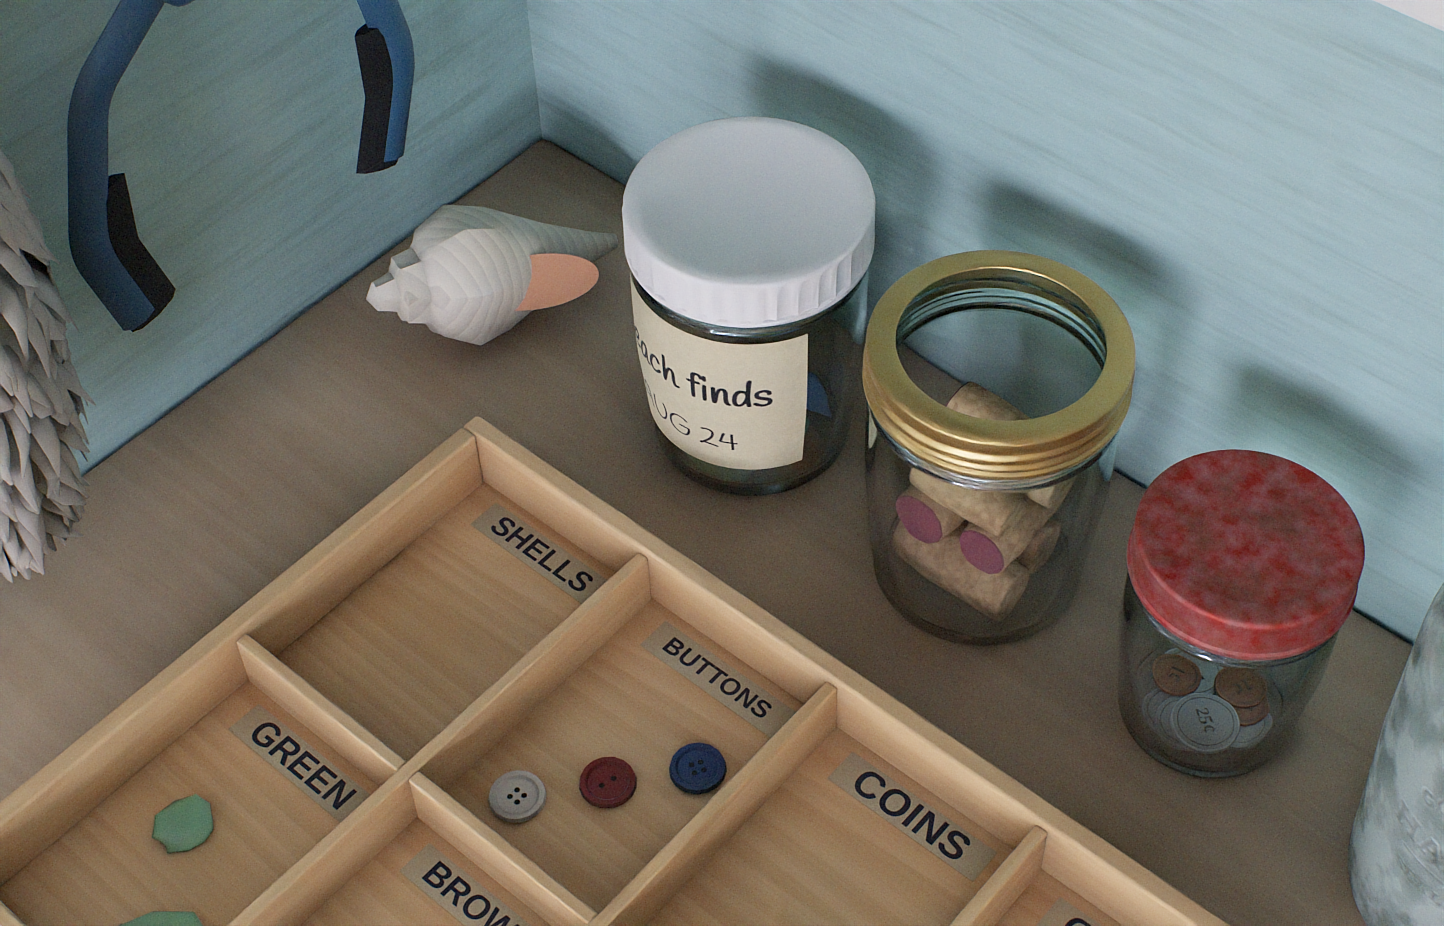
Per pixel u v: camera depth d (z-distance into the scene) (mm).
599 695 737
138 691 707
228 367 858
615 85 886
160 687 708
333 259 876
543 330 864
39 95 711
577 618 729
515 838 700
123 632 766
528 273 841
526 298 844
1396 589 747
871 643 758
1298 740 728
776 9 784
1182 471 680
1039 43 703
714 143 756
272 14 778
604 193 918
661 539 791
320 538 793
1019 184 752
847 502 801
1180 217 707
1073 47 693
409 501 767
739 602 728
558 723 730
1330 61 625
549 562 776
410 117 870
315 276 873
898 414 675
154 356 820
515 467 775
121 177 700
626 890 659
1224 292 715
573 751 722
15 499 688
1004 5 703
